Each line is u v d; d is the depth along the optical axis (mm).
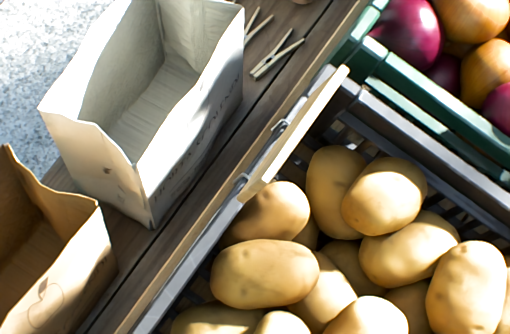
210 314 966
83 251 1016
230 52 1101
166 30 1196
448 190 1053
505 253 1085
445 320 971
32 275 1175
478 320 967
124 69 1184
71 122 1030
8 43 2202
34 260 1181
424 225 1012
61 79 1040
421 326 1005
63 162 1223
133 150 1227
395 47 1056
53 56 2192
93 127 1028
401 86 1024
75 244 995
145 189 1072
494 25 1056
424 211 1029
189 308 981
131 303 1164
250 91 1254
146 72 1233
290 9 1293
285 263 945
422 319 1006
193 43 1154
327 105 1037
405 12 1052
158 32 1206
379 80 1066
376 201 982
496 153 1024
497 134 1011
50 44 2201
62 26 2216
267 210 975
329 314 991
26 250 1185
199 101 1062
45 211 1111
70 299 1045
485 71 1058
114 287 1171
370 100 994
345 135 1075
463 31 1057
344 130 1067
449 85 1091
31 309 983
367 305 958
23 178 1084
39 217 1182
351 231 1031
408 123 996
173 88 1254
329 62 1068
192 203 1205
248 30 1273
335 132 1107
